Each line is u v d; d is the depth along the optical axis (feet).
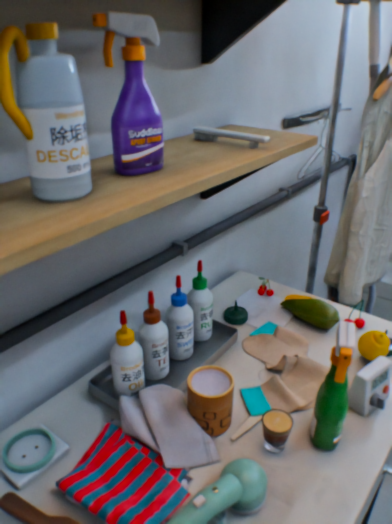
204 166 2.374
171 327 2.932
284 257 5.211
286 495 2.165
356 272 3.753
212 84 3.200
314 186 5.295
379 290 6.193
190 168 2.340
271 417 2.370
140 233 3.072
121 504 2.021
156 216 3.153
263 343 3.215
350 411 2.651
